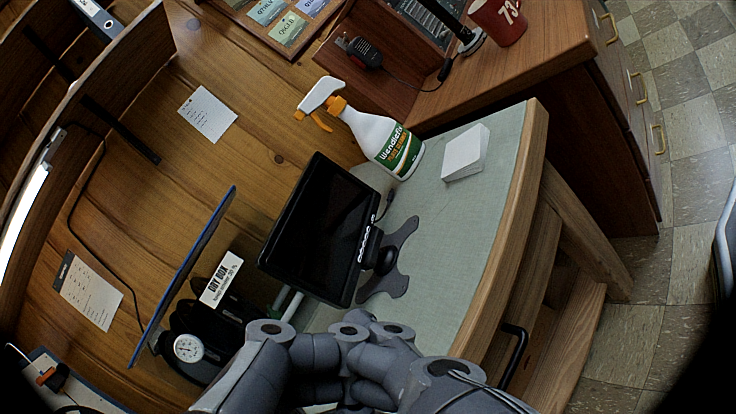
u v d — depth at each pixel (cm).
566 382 33.5
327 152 83.5
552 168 33.2
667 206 46.8
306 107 43.9
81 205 50.7
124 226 55.4
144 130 63.4
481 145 32.8
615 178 44.0
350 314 10.7
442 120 57.4
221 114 73.4
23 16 32.2
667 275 36.8
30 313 32.5
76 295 42.9
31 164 31.1
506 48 45.4
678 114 53.3
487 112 52.4
